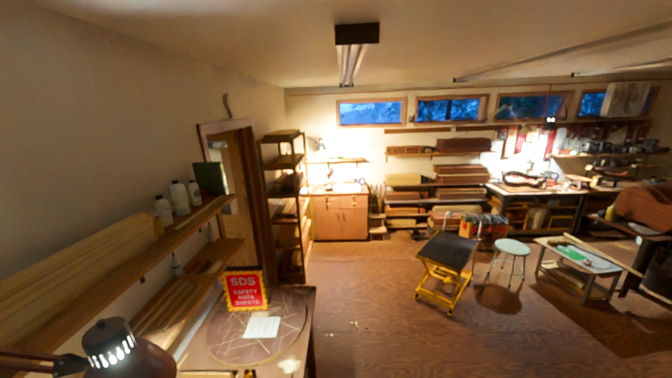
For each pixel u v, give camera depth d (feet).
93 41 3.039
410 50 5.259
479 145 12.706
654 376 6.490
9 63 2.263
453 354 7.270
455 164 13.719
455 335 7.862
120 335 1.544
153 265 2.893
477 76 9.045
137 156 3.646
